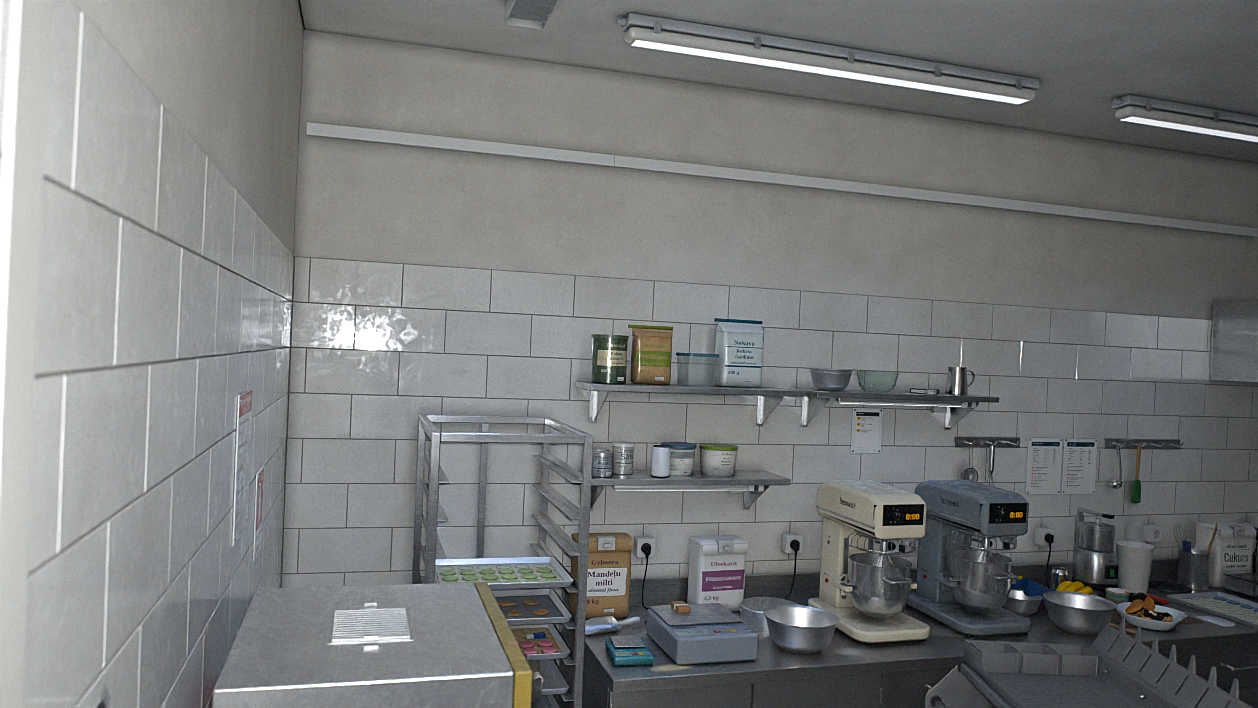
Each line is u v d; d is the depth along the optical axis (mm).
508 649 1267
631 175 3218
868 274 3506
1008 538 3063
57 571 714
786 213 3399
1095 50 2750
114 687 900
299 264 2894
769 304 3380
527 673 1184
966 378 3474
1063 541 3799
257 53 1803
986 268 3666
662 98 3248
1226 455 4063
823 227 3446
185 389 1209
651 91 3235
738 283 3346
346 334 2939
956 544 3290
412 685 1140
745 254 3353
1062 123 3591
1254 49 2665
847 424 3485
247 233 1756
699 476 3141
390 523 2990
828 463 3464
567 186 3151
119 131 838
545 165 3127
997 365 3685
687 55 2986
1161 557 3960
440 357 3029
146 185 950
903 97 3346
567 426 2781
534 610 2659
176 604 1203
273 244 2242
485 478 3061
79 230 736
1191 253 3987
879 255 3519
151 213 978
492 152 3044
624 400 3220
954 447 3631
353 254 2945
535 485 3090
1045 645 2575
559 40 2893
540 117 3119
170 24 1038
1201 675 3165
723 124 3319
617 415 3214
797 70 3089
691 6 2559
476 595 1532
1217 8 2382
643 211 3234
